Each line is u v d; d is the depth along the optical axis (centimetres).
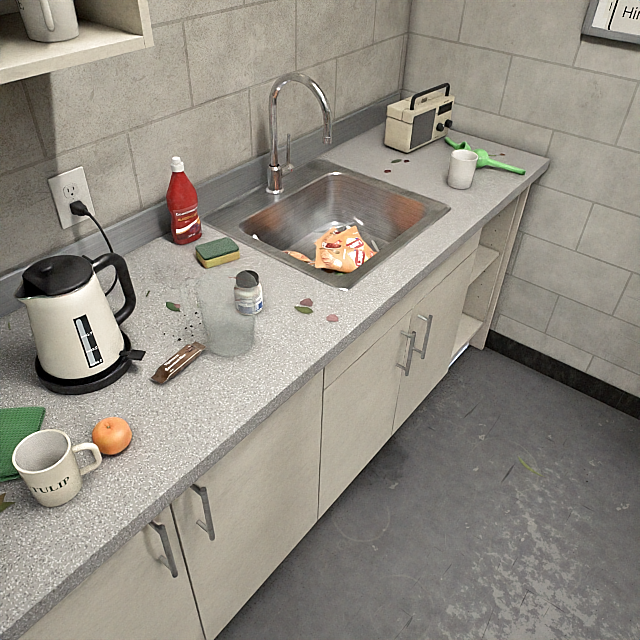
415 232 153.9
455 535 184.7
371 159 189.6
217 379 110.7
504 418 223.2
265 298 130.6
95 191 129.9
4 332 119.4
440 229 156.2
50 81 111.5
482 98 200.2
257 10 145.4
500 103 197.1
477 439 214.9
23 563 81.8
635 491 199.3
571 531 186.9
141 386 108.7
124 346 112.7
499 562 178.1
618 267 199.8
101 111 122.8
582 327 220.4
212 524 108.3
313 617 164.0
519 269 225.0
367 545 181.3
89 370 105.2
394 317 150.9
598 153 185.3
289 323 124.1
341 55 180.1
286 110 170.3
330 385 136.1
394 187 173.9
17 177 114.2
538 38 179.4
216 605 137.0
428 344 185.3
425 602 168.1
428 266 143.7
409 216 172.2
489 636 161.3
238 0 139.3
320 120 185.6
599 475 204.0
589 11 165.6
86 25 93.0
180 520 106.8
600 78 174.2
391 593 169.9
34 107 111.1
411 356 162.2
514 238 216.3
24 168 114.6
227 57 144.0
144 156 136.5
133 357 108.9
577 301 216.2
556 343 231.4
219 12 136.3
